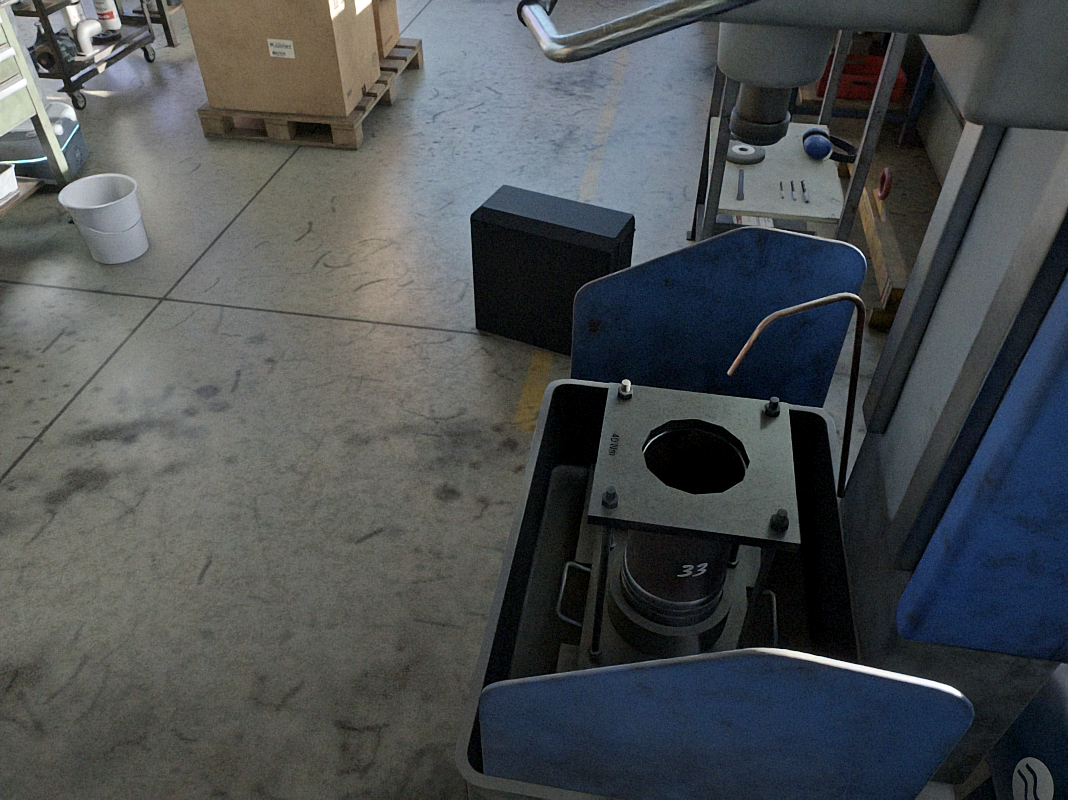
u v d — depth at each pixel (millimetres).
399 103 4437
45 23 3979
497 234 2588
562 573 1270
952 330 864
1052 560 735
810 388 1354
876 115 2227
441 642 1976
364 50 4077
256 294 3074
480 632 1997
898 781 767
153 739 1794
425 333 2898
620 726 790
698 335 1323
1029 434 649
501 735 845
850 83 3990
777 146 2856
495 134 4146
